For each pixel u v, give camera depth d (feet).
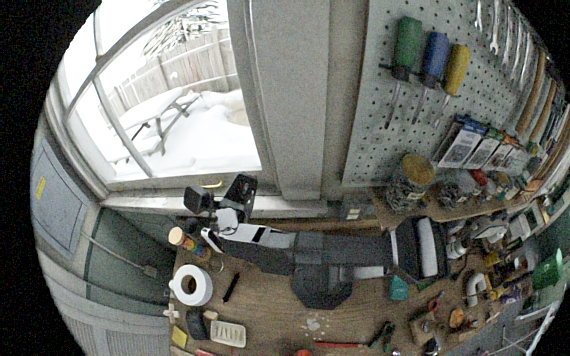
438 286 1.591
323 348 1.308
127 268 2.056
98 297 0.861
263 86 0.743
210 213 0.960
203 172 1.518
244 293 1.680
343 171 1.314
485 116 0.738
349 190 1.589
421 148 1.060
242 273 1.824
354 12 0.477
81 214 0.974
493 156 0.916
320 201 1.569
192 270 1.633
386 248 0.699
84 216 1.045
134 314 1.586
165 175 1.517
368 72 0.675
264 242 0.766
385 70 0.656
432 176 0.949
